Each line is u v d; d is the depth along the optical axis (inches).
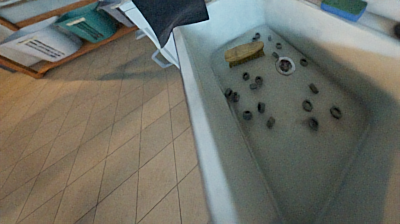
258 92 18.23
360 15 13.18
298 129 14.55
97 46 66.66
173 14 21.11
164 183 27.88
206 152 7.68
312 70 19.27
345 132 13.73
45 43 57.75
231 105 17.56
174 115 37.73
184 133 34.02
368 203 7.43
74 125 40.46
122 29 74.59
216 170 7.06
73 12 67.08
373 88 13.62
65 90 51.44
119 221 25.10
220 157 7.71
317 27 16.76
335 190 11.09
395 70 11.35
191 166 29.14
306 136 14.01
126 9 18.79
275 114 15.97
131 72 52.64
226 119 12.61
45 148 36.96
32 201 29.25
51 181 31.29
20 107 48.99
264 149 13.81
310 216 10.44
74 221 26.05
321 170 12.10
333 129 14.07
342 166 12.07
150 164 30.57
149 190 27.48
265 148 13.85
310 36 18.43
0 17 56.69
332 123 14.45
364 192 8.26
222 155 8.06
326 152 12.89
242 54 21.08
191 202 25.35
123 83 49.24
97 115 41.61
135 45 65.45
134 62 56.60
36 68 65.06
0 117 47.18
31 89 54.94
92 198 28.01
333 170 11.98
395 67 11.28
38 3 61.78
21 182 32.12
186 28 19.62
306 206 10.81
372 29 12.21
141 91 45.40
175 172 28.85
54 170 32.80
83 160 33.34
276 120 15.50
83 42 71.21
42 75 59.29
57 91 51.75
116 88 48.09
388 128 10.70
